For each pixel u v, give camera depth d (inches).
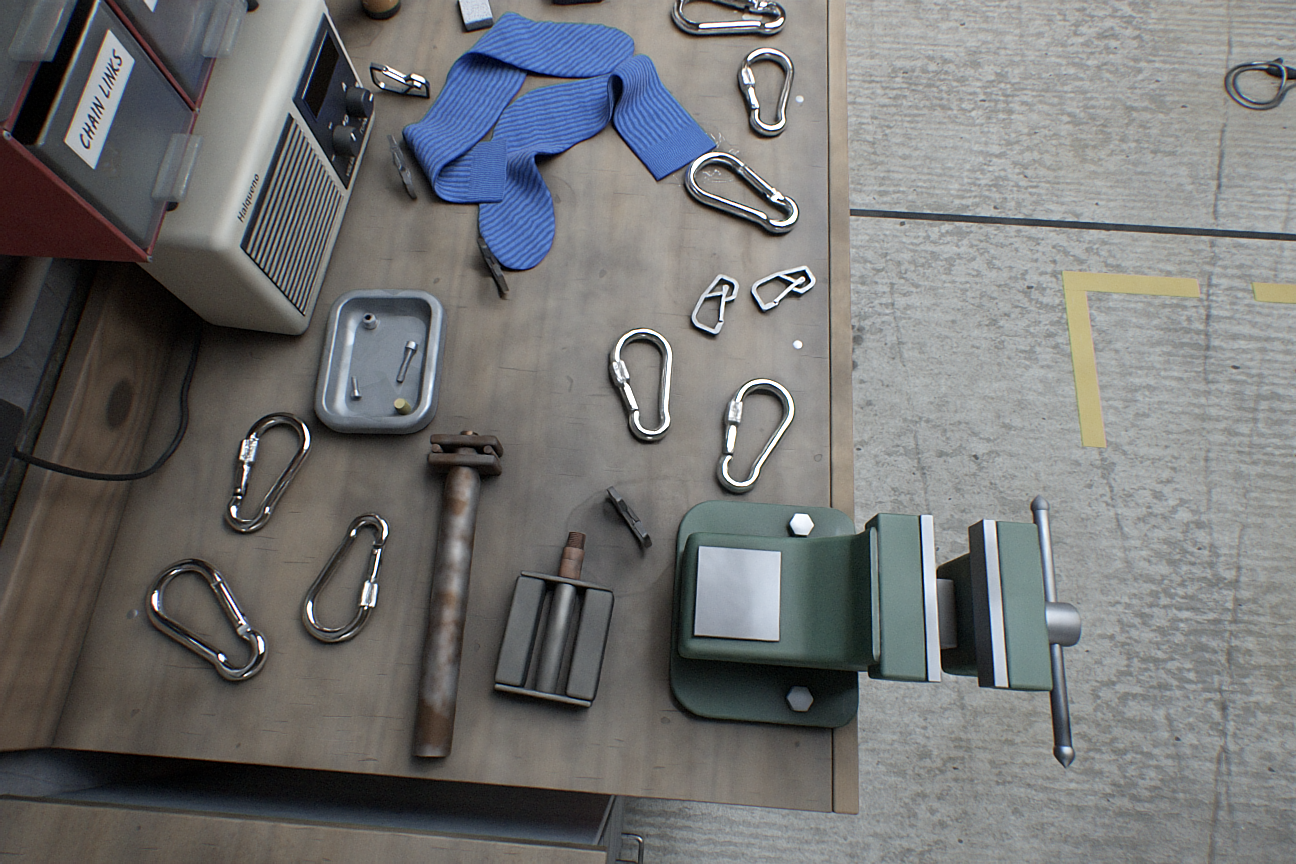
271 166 22.35
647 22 30.49
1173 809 52.79
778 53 29.35
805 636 19.46
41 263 20.53
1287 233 67.46
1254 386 62.83
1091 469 60.76
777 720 21.39
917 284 66.42
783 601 19.86
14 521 20.77
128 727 22.17
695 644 19.67
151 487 24.52
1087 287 66.02
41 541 21.08
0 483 20.68
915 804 53.16
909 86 73.45
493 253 26.56
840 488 24.12
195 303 24.31
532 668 22.51
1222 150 70.46
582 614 22.09
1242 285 65.88
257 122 21.98
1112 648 56.30
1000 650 17.35
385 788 28.76
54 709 21.96
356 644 22.82
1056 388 63.05
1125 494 60.05
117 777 26.06
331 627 22.99
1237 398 62.51
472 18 30.10
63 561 21.91
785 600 19.87
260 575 23.54
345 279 26.89
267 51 22.79
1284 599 57.24
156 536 24.00
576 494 24.20
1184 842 52.12
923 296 66.03
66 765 23.74
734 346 25.79
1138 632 56.64
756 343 25.81
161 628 22.68
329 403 24.76
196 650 22.42
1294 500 59.68
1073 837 52.33
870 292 66.24
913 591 17.81
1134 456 61.05
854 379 63.61
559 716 22.06
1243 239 67.36
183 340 26.22
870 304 65.86
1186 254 66.96
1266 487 60.05
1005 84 73.34
